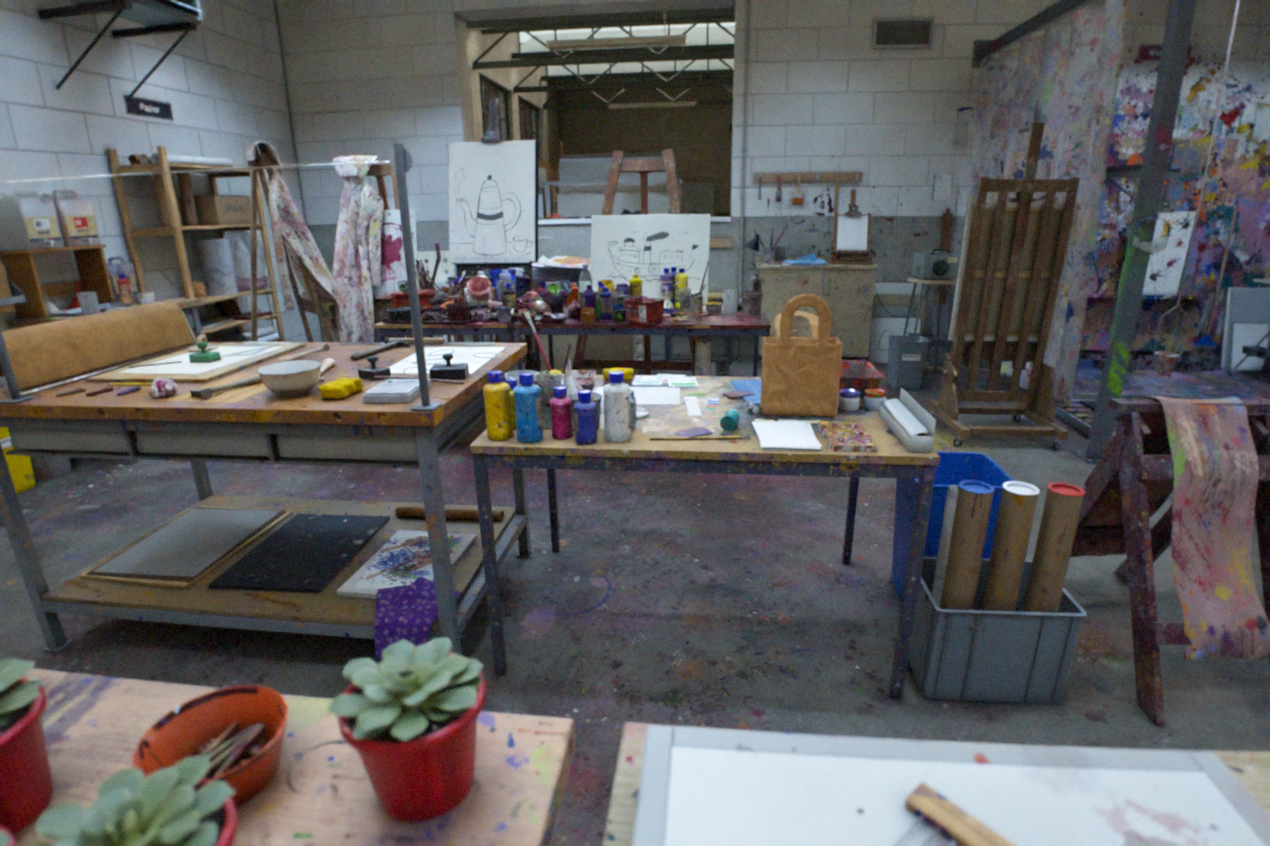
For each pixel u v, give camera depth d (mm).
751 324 3512
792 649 2082
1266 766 562
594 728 1773
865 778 497
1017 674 1793
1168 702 1800
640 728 635
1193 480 1787
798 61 5389
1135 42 5058
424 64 5708
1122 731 1706
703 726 1774
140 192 4373
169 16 3868
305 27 5711
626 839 519
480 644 2129
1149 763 499
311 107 5924
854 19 5243
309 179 6134
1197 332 5681
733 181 5739
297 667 2021
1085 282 3762
